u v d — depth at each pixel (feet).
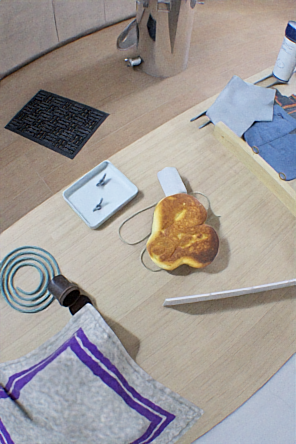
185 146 2.429
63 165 5.792
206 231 1.988
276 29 8.245
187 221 1.985
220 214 2.210
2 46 5.817
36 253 2.048
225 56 7.249
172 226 1.967
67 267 2.038
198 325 1.911
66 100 6.433
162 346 1.857
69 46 7.330
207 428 1.635
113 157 2.374
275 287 1.915
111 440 1.447
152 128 6.166
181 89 6.642
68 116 6.239
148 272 2.040
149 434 1.553
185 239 1.954
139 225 2.164
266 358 1.821
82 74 6.817
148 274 2.034
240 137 2.486
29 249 2.078
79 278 2.012
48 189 5.589
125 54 7.140
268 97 2.646
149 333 1.888
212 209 2.223
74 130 6.095
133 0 7.128
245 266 2.066
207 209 2.208
